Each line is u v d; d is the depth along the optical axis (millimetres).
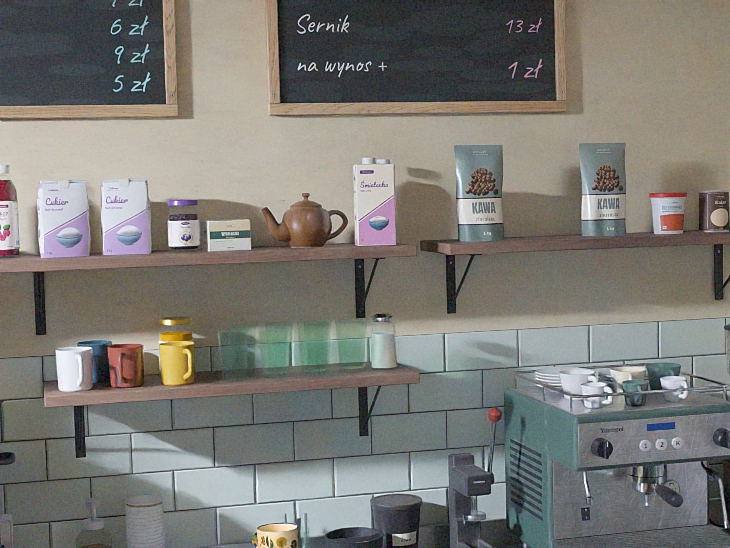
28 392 3100
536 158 3396
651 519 3129
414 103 3282
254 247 3172
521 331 3407
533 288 3414
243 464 3244
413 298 3333
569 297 3441
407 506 3191
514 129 3376
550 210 3414
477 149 3223
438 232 3340
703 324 3539
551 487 3062
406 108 3277
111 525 3167
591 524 3090
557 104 3379
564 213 3424
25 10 3042
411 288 3330
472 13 3317
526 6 3352
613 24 3429
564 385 3104
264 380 3026
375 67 3261
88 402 2898
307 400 3273
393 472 3341
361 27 3246
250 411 3238
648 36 3456
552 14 3372
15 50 3041
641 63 3456
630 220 3473
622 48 3440
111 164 3124
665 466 2998
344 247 3058
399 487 3347
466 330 3374
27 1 3042
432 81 3300
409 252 3066
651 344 3504
